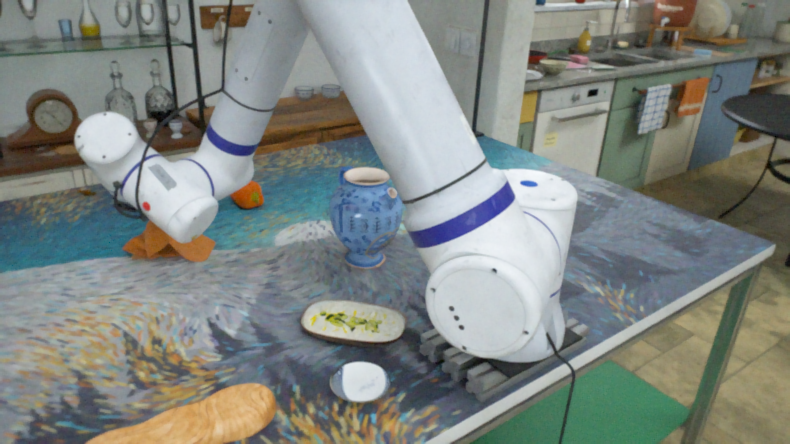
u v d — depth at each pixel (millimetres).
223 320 1163
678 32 4033
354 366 1032
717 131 4295
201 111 2260
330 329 1112
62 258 1351
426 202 793
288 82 2821
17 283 1251
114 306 1190
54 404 943
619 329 1190
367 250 1328
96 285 1256
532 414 1824
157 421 877
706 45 4284
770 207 3987
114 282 1270
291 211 1627
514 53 2280
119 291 1239
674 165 4127
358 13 738
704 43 4413
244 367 1041
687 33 4607
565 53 3667
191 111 2539
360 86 769
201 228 1082
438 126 769
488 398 992
